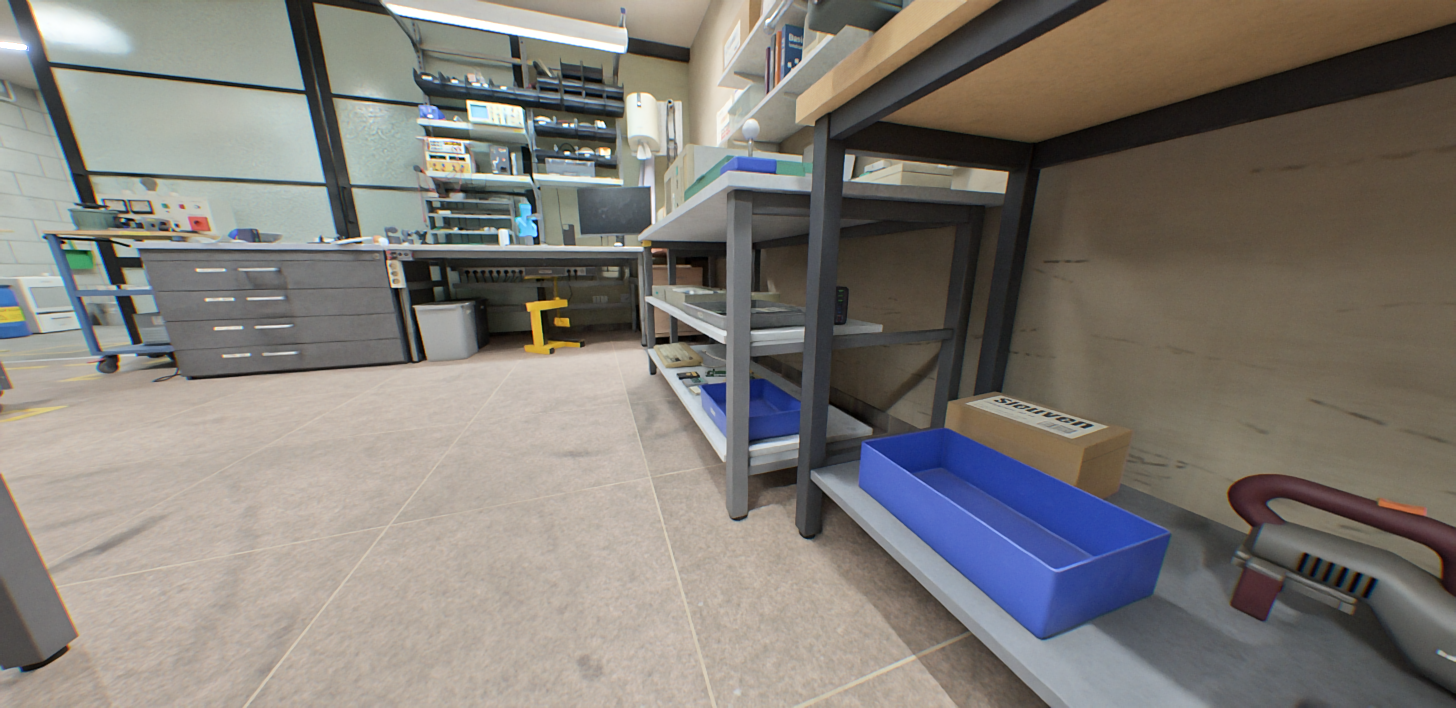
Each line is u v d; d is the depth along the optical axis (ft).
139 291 6.696
